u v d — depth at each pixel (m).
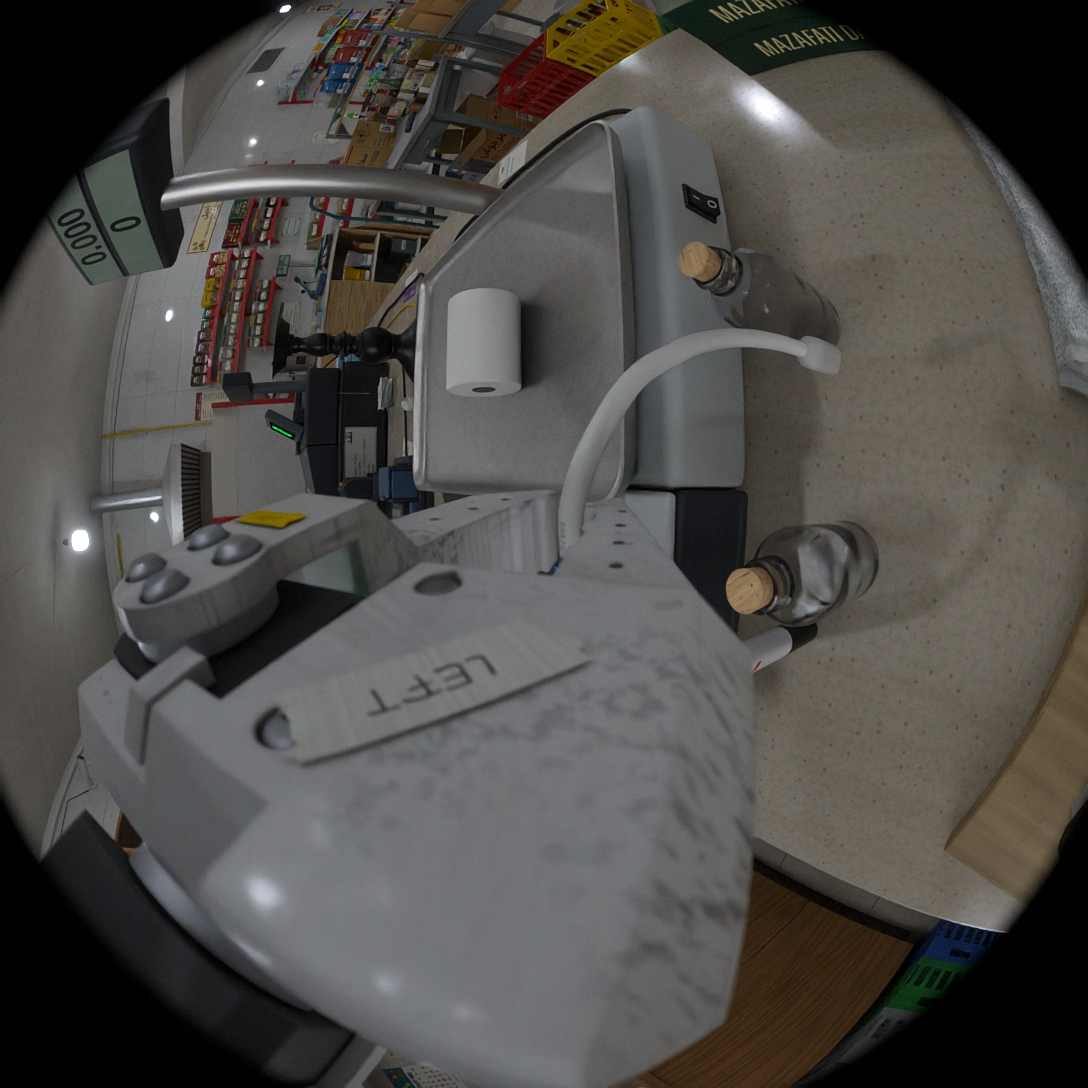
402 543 0.063
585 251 0.213
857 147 0.127
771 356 0.222
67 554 1.843
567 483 0.092
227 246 2.734
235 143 2.354
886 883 0.150
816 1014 0.429
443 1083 0.454
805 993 0.525
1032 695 0.100
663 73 0.215
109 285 1.862
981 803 0.104
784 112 0.153
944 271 0.119
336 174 0.215
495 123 1.334
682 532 0.213
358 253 3.124
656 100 0.234
